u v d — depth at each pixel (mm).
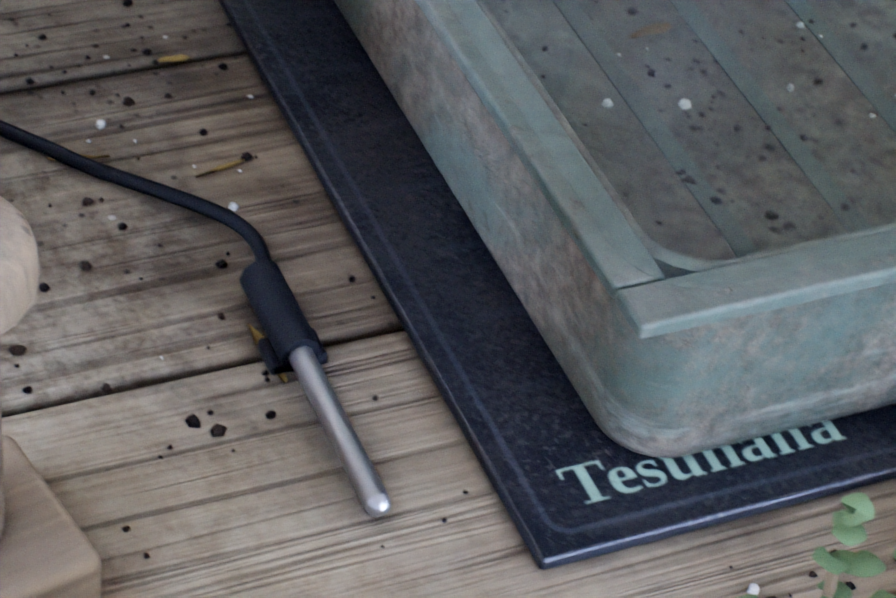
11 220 432
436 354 551
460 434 538
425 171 599
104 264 567
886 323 527
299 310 550
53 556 479
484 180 566
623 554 517
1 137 597
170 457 524
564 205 501
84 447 523
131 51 628
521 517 517
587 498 523
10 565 476
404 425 539
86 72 621
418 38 587
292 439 532
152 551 504
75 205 581
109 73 623
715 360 511
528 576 510
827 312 516
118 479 518
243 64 629
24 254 429
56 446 523
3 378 536
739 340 510
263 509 516
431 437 537
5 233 428
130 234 576
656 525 519
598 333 522
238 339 553
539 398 544
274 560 505
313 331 553
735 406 525
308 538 511
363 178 594
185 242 576
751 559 520
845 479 535
